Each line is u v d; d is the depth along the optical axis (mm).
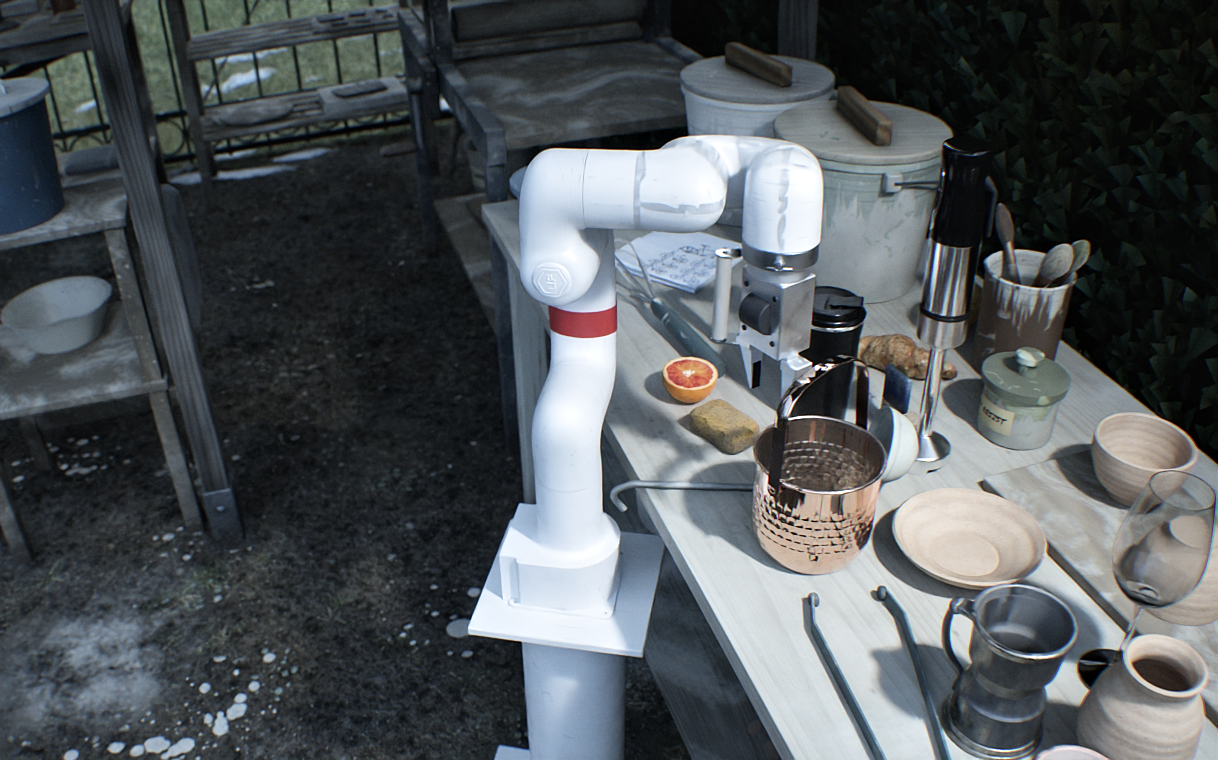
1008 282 1308
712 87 1746
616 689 1432
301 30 4074
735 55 1823
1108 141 1513
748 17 2656
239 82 5825
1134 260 1540
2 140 1954
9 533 2419
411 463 2674
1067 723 917
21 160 1998
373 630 2198
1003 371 1257
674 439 1350
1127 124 1473
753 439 1308
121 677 2139
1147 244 1517
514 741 1925
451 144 4252
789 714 970
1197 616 965
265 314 3422
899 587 1091
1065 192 1672
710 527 1203
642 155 1037
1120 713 795
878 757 908
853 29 2203
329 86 4630
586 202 1046
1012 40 1682
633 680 2020
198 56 3891
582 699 1408
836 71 2333
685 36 3163
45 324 2552
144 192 2001
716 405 1347
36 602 2353
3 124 1940
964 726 907
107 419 2981
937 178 1506
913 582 1095
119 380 2300
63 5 3700
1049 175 1685
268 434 2841
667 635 1808
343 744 1953
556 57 2683
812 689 991
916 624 1045
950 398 1369
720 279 1478
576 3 2661
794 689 994
